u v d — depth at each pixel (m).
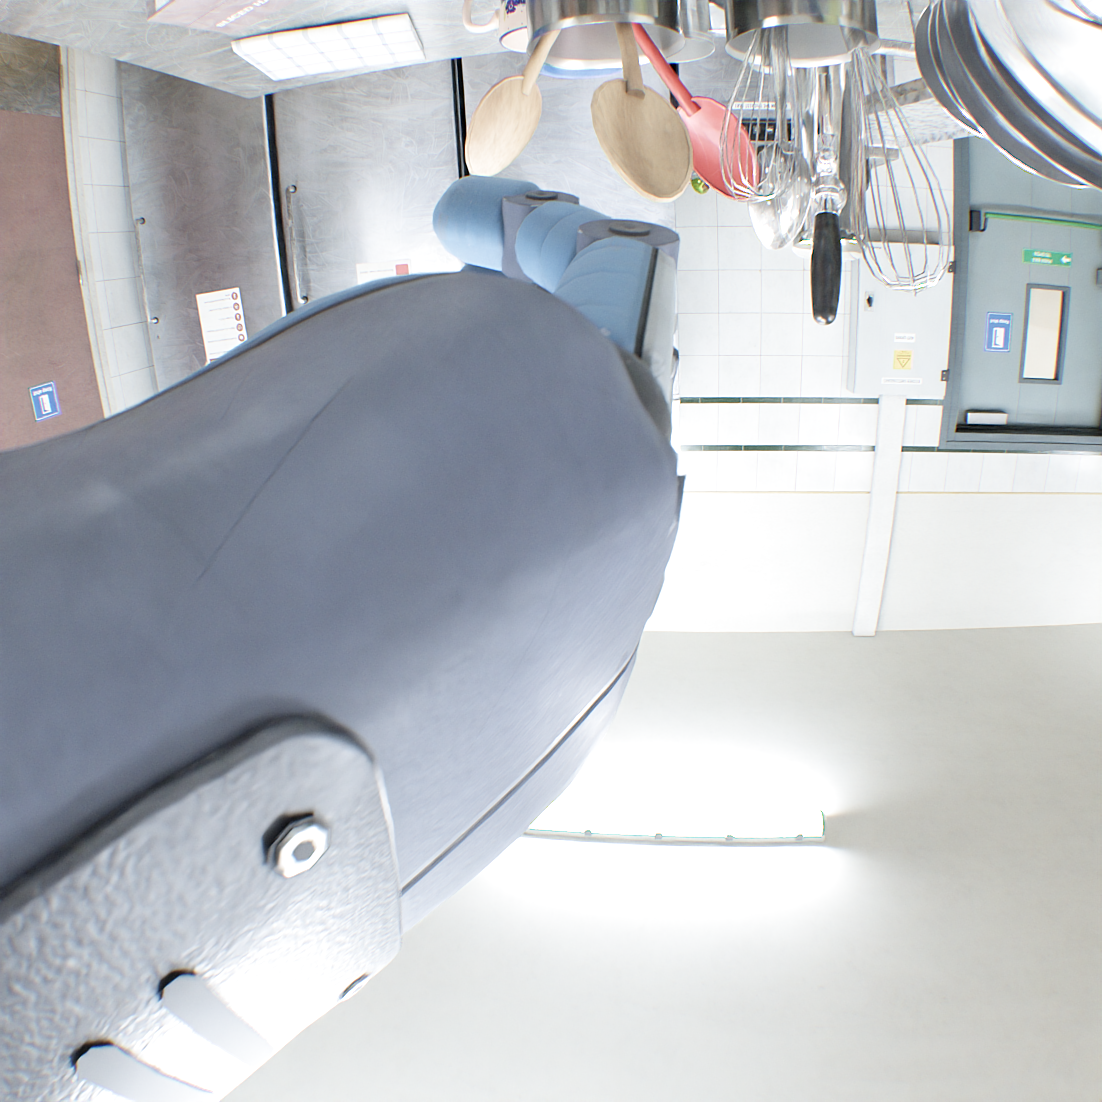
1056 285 2.752
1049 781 2.211
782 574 3.435
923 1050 1.364
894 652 3.239
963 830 2.090
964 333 2.936
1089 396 2.896
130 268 2.554
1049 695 2.706
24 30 0.514
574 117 2.059
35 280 2.050
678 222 2.918
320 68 0.852
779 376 3.083
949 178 2.610
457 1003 1.707
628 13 0.414
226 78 0.857
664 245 0.075
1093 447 2.877
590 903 2.042
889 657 3.203
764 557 3.420
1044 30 0.349
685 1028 1.579
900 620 3.411
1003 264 2.780
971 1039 1.350
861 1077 1.337
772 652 3.370
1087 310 2.754
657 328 0.056
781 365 3.064
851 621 3.461
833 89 0.591
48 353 2.148
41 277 2.076
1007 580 3.222
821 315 0.522
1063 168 0.404
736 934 1.863
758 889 2.019
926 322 2.741
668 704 3.047
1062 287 2.744
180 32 0.648
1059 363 2.882
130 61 0.698
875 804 2.299
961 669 3.018
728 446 3.245
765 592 3.487
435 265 2.312
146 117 2.257
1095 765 2.222
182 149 2.287
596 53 0.527
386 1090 1.437
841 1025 1.502
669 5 0.426
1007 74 0.411
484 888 2.127
